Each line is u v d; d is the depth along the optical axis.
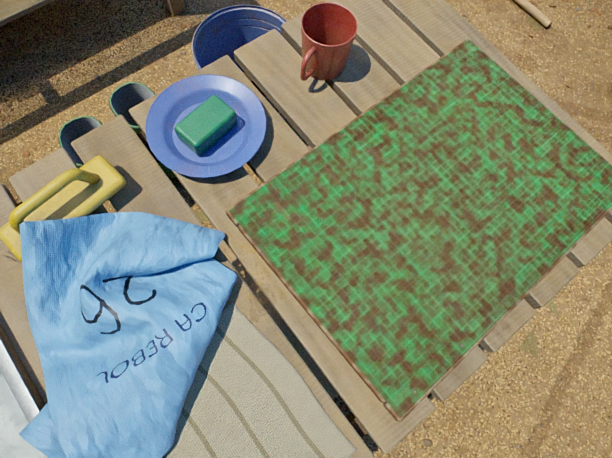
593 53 1.827
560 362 1.375
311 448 0.532
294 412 0.545
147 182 0.641
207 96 0.687
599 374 1.369
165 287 0.563
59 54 1.665
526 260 0.614
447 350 0.565
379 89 0.722
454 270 0.603
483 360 0.581
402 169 0.653
